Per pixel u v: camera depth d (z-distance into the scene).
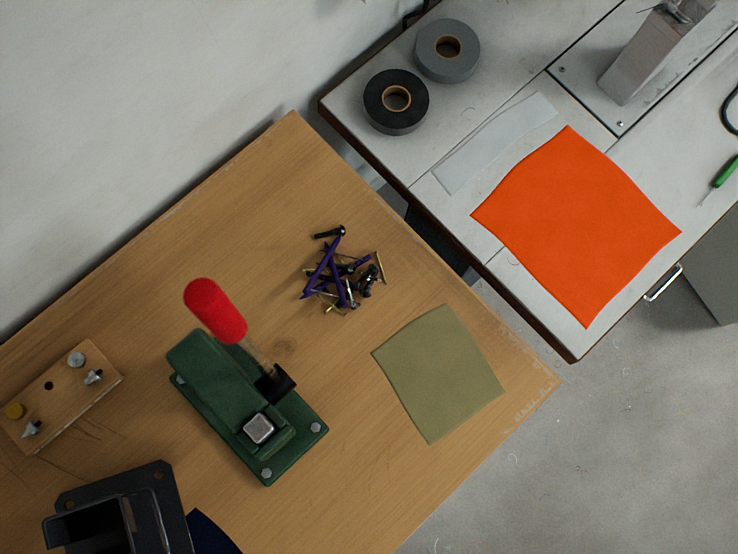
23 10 0.565
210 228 0.995
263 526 0.912
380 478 0.933
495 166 1.082
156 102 0.806
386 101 1.096
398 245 1.004
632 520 1.718
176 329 0.961
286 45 0.925
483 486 1.717
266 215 1.003
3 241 0.797
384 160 1.074
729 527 1.727
